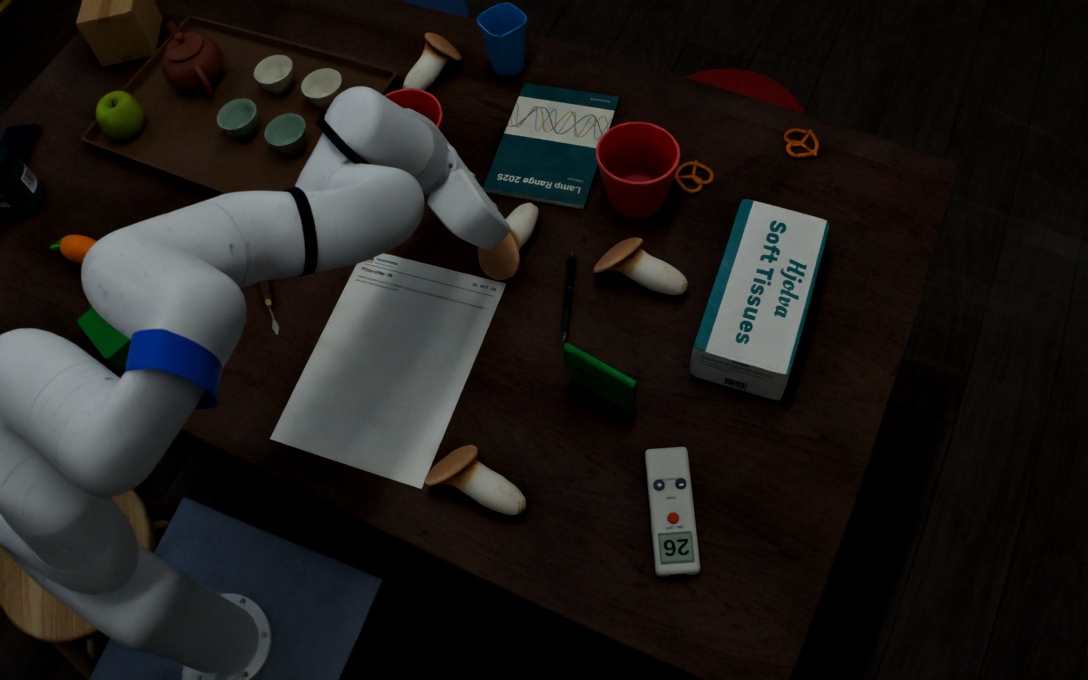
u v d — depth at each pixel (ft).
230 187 4.323
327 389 3.744
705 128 4.233
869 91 7.405
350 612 3.699
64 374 2.135
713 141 4.190
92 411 2.059
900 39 7.676
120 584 2.643
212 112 4.593
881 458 5.863
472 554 3.352
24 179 4.262
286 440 3.648
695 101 4.321
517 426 3.587
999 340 6.185
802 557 3.225
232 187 4.322
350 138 2.879
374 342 3.832
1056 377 6.003
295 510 6.081
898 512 5.675
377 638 4.905
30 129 4.649
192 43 4.483
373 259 4.040
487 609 5.641
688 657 3.096
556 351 3.732
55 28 8.936
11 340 2.207
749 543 3.271
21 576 4.465
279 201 2.567
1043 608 5.269
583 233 4.003
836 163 4.066
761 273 3.547
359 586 3.750
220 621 3.283
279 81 4.461
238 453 3.642
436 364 3.754
